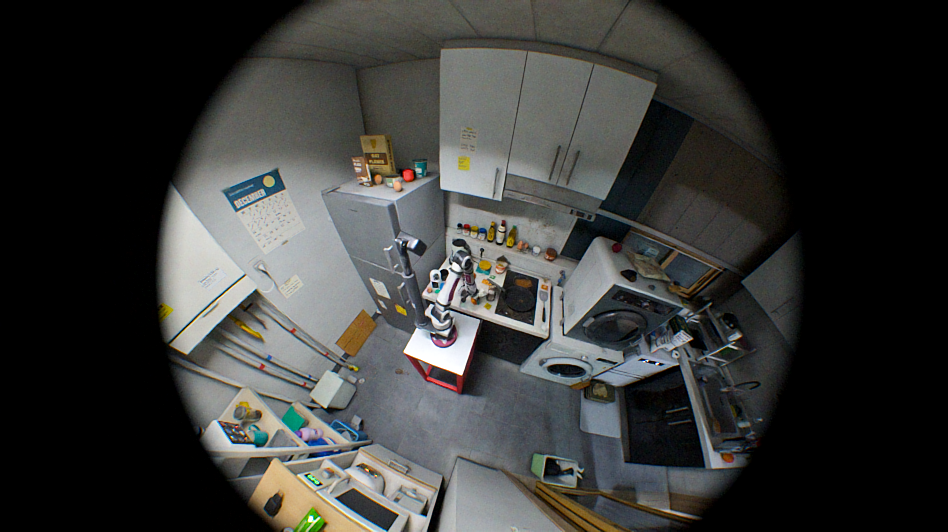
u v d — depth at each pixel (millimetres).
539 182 890
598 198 837
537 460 1109
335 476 498
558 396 1596
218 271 421
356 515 352
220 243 496
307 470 467
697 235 936
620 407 1507
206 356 464
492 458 1196
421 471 973
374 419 1284
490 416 1437
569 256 1459
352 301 1542
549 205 937
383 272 1160
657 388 1193
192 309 338
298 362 1050
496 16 351
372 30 406
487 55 543
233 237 549
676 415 919
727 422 710
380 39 487
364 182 900
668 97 544
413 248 556
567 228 1295
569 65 493
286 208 779
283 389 926
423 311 838
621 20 240
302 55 463
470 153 871
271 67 409
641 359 1148
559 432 1359
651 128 697
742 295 957
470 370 1724
